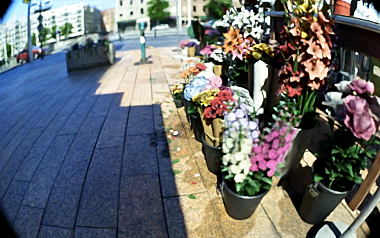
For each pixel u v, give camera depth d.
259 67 0.983
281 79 0.807
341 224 0.532
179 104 1.788
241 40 1.254
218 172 1.005
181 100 1.814
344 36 0.656
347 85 0.486
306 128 0.824
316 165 0.695
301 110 0.830
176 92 1.744
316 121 0.791
